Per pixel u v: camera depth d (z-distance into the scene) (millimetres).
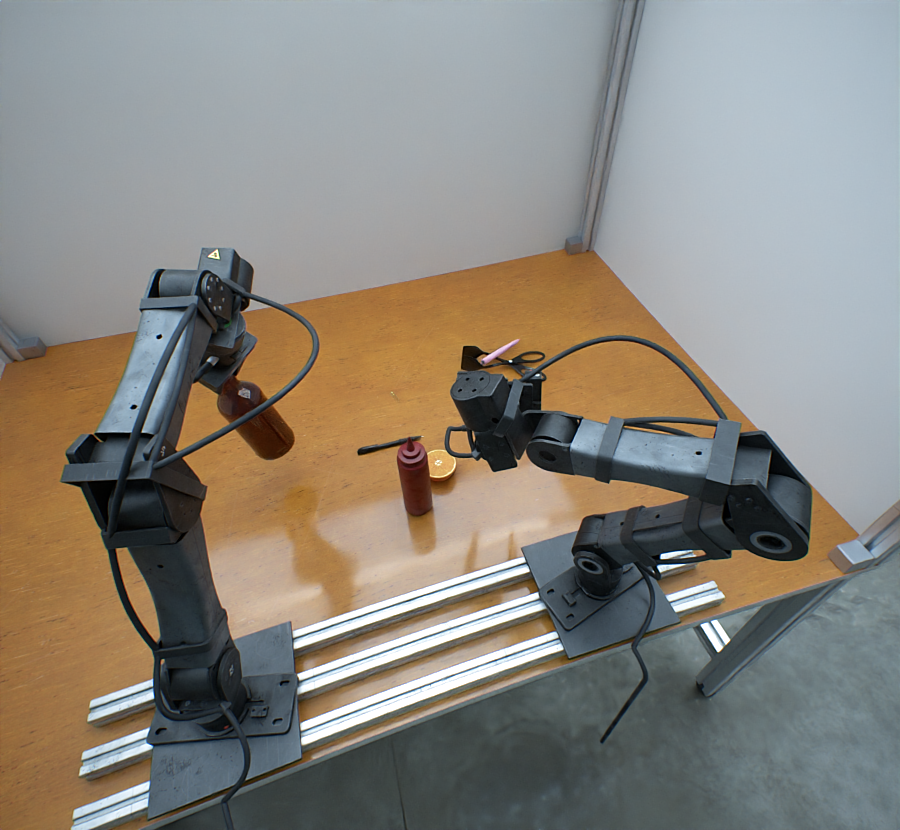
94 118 1091
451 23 1153
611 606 882
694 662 1631
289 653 846
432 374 1299
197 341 636
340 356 1349
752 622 1260
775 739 1508
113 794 748
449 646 873
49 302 1315
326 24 1091
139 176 1181
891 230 822
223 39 1062
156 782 748
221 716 738
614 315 1431
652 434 648
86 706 845
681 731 1519
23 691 863
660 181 1277
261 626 911
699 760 1477
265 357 1352
